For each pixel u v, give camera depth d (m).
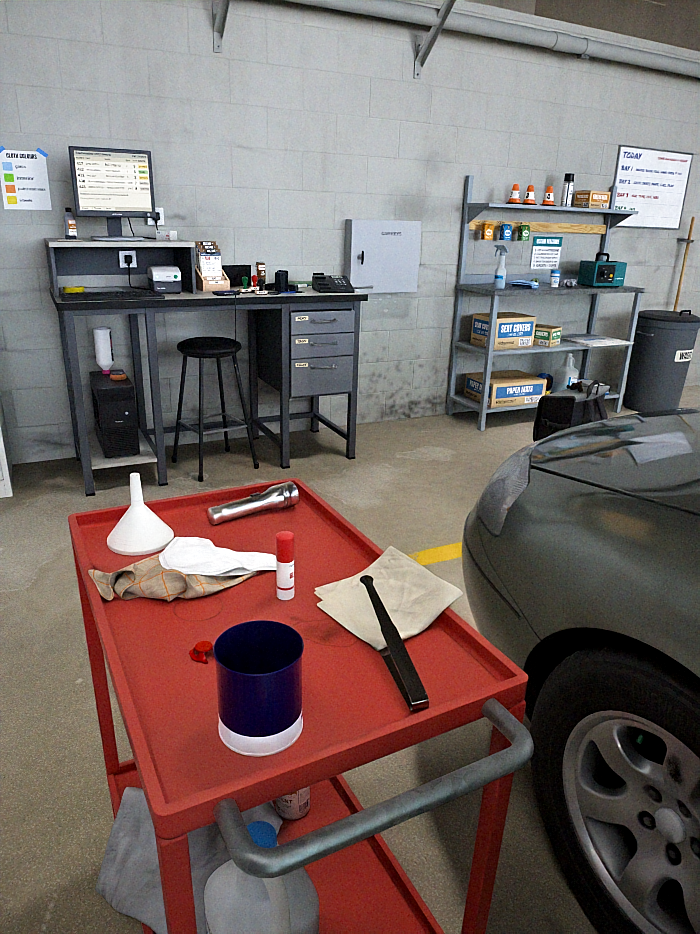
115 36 3.029
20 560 2.553
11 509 2.979
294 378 3.380
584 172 4.452
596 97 4.286
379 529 2.907
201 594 0.895
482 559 1.517
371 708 0.711
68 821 1.469
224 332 3.754
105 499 3.115
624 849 1.267
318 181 3.686
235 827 0.548
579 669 1.210
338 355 3.445
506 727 0.674
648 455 1.408
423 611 0.859
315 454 3.785
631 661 1.103
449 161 3.990
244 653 0.694
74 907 1.284
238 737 0.638
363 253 3.807
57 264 3.235
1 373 3.320
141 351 3.589
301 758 0.613
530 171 4.264
